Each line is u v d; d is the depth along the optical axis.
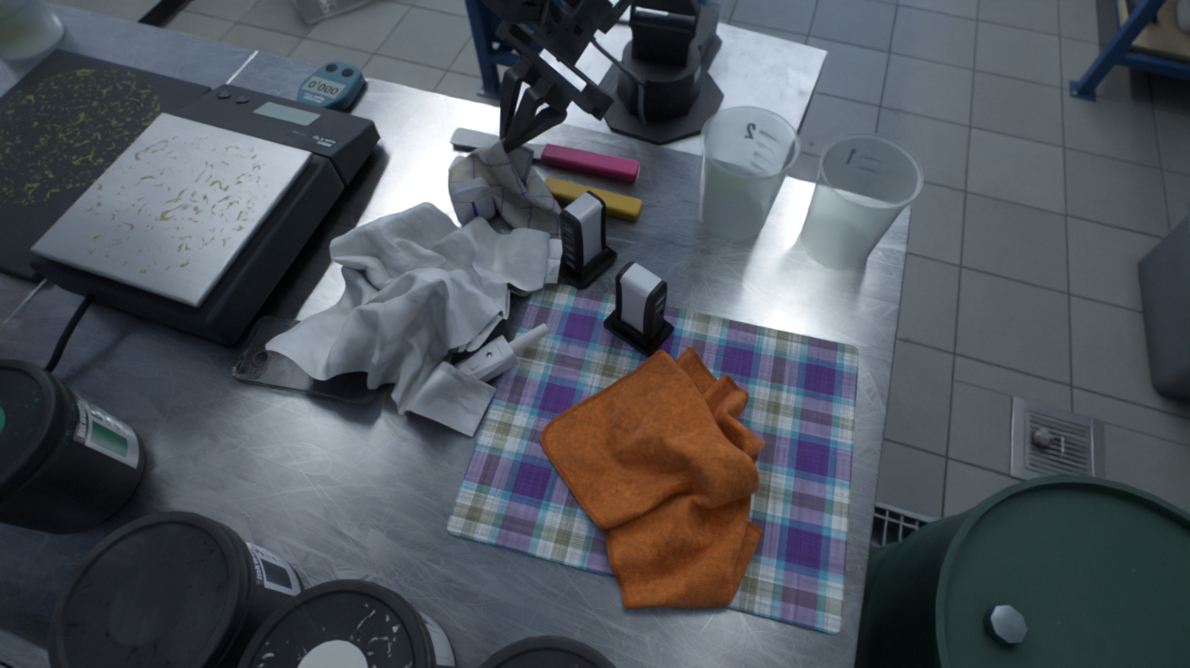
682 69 0.936
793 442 0.572
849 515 0.542
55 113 0.772
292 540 0.533
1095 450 1.494
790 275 0.665
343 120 0.726
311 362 0.572
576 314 0.639
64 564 0.524
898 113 2.068
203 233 0.605
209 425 0.585
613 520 0.520
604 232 0.636
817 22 2.304
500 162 0.651
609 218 0.704
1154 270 1.678
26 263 0.660
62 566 0.523
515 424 0.581
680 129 0.976
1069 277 1.746
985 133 2.022
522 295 0.649
